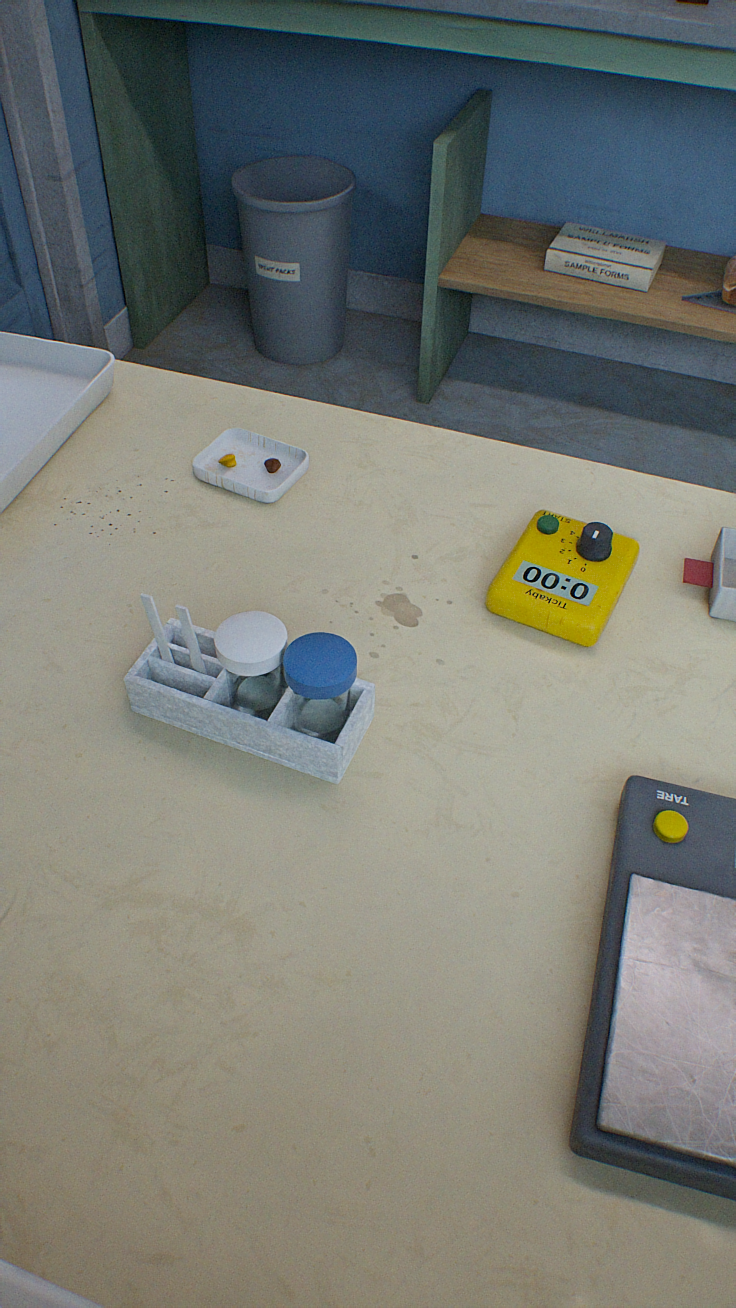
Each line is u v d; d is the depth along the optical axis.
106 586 0.595
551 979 0.429
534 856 0.471
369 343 2.491
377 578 0.604
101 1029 0.410
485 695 0.541
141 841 0.473
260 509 0.648
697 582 0.591
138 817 0.483
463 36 1.689
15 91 1.898
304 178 2.304
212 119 2.369
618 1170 0.375
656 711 0.535
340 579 0.603
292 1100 0.392
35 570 0.604
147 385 0.749
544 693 0.542
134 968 0.429
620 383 2.385
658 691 0.545
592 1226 0.361
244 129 2.360
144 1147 0.378
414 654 0.561
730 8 1.590
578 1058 0.405
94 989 0.422
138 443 0.696
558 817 0.487
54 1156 0.375
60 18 1.857
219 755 0.509
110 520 0.638
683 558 0.622
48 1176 0.369
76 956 0.432
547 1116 0.389
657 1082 0.373
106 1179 0.369
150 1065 0.400
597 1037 0.392
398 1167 0.375
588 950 0.438
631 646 0.568
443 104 2.163
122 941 0.437
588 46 1.633
